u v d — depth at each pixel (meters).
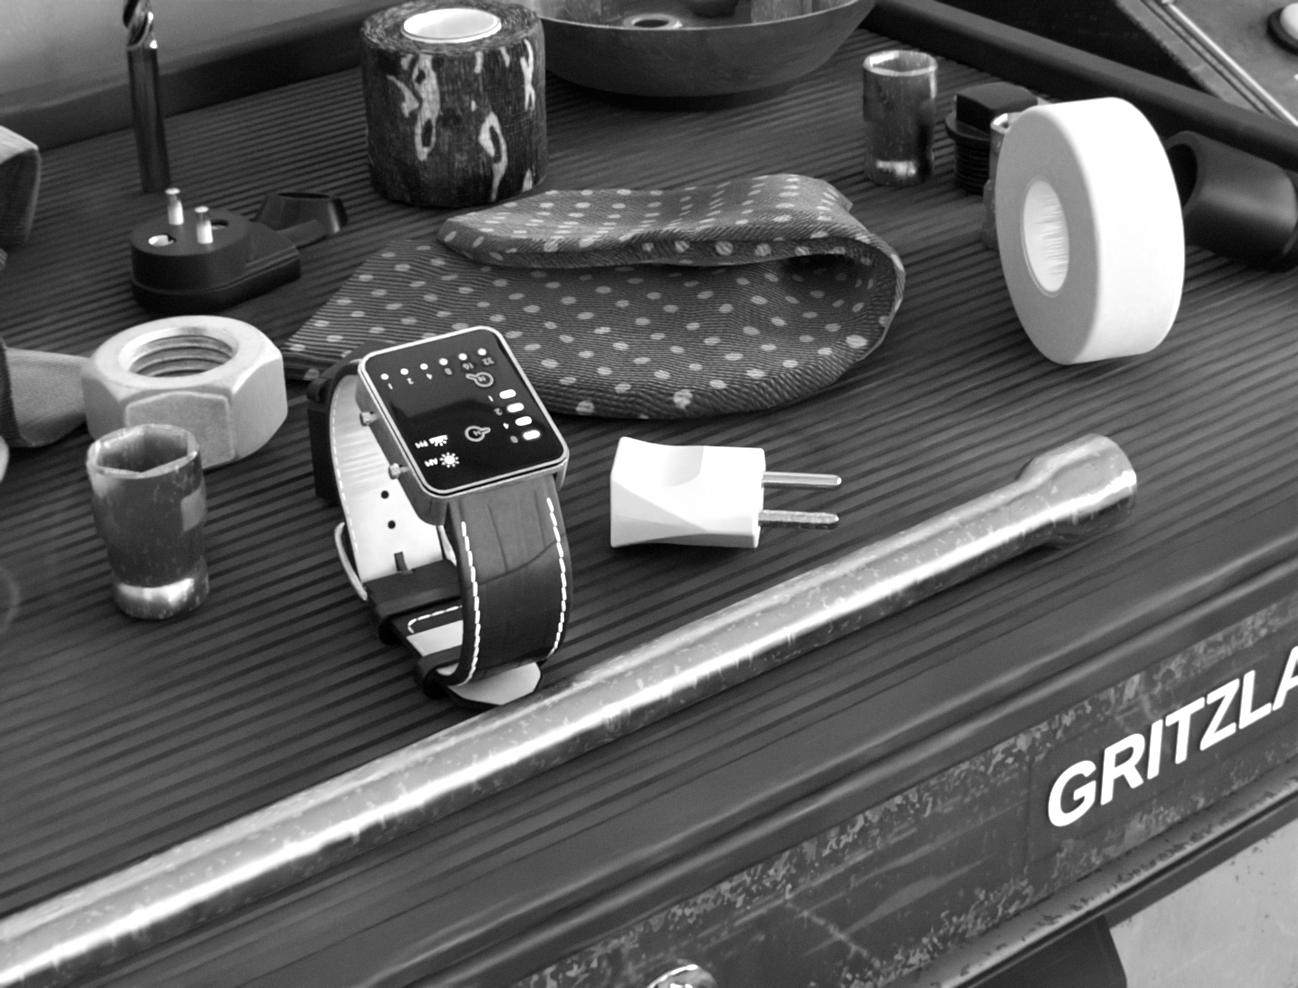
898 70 0.799
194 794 0.509
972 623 0.561
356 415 0.562
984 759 0.551
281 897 0.478
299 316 0.718
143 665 0.555
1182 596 0.564
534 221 0.741
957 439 0.643
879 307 0.677
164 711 0.536
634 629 0.562
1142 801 0.597
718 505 0.581
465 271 0.721
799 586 0.542
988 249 0.751
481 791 0.495
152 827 0.498
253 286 0.726
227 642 0.561
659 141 0.839
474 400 0.517
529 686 0.535
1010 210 0.689
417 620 0.554
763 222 0.690
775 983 0.534
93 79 0.855
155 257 0.712
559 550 0.514
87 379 0.635
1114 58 0.955
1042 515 0.575
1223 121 0.811
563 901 0.473
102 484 0.552
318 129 0.857
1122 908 0.599
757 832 0.502
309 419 0.606
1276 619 0.606
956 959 0.579
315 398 0.602
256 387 0.634
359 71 0.912
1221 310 0.708
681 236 0.691
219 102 0.885
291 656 0.557
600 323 0.687
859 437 0.643
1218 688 0.600
